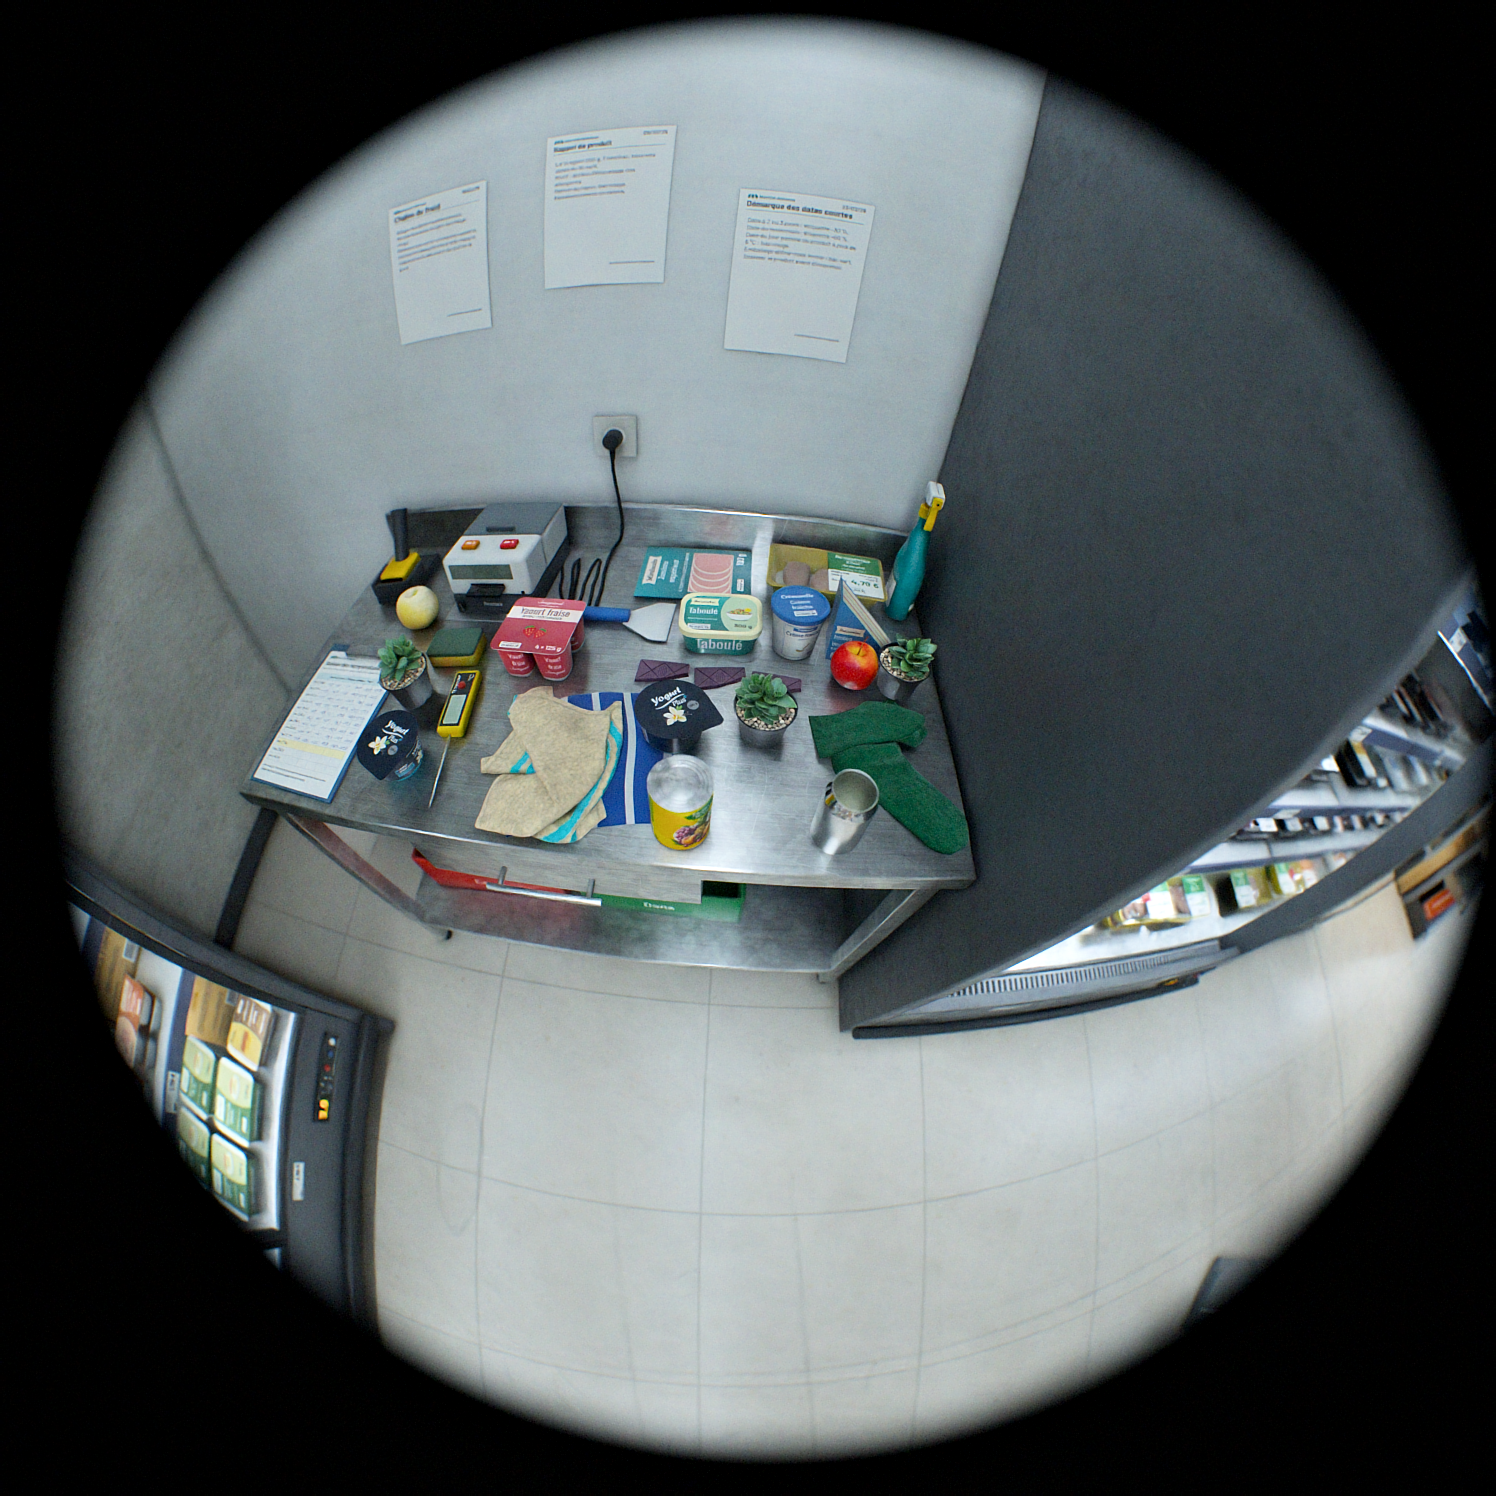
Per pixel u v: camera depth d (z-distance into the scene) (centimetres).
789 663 84.9
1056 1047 126.0
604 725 70.0
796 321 67.2
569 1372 52.3
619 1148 100.6
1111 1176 97.4
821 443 86.2
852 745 72.6
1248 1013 129.1
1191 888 118.3
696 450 87.6
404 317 56.8
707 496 95.7
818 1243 89.2
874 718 75.6
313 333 52.3
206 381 47.7
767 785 70.2
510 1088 104.9
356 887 128.6
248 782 56.4
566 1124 102.1
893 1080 119.5
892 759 72.0
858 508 97.3
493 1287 66.2
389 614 82.7
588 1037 117.9
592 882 69.1
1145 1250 77.1
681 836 59.6
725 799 68.1
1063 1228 88.2
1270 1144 91.4
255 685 120.8
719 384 77.0
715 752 72.5
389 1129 87.7
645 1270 79.5
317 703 67.5
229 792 109.3
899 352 70.8
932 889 72.9
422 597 76.6
